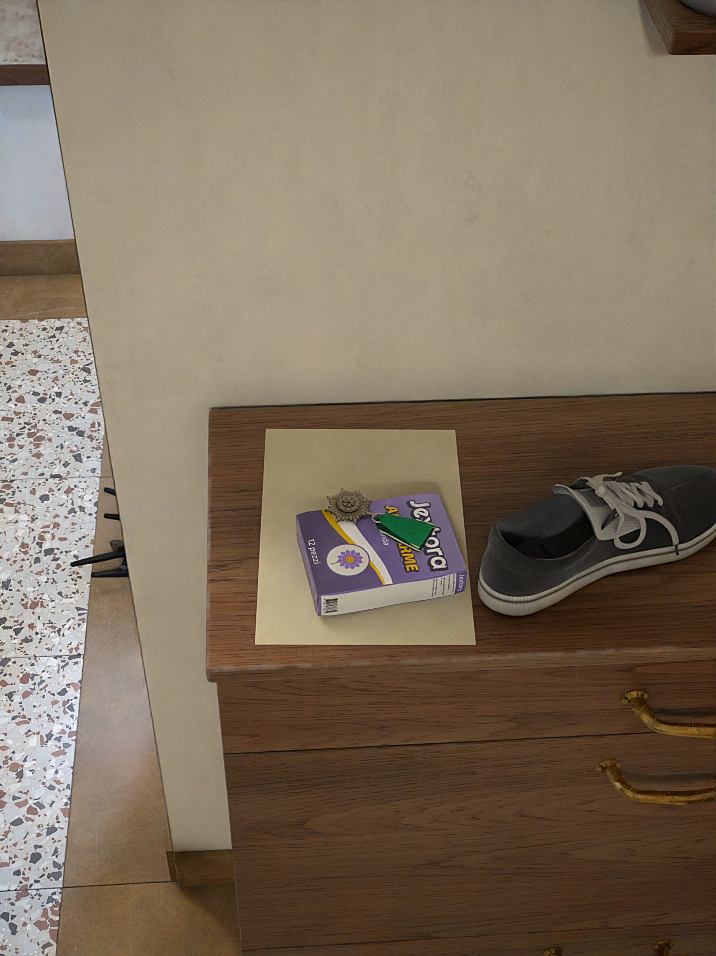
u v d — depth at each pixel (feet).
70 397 8.214
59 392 8.244
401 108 3.214
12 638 6.887
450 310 3.682
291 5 3.003
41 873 5.961
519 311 3.703
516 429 3.805
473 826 3.873
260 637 3.250
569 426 3.819
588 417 3.849
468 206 3.435
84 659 6.804
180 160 3.272
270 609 3.313
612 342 3.813
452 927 4.348
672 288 3.685
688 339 3.826
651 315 3.750
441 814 3.809
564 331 3.769
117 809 6.199
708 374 3.933
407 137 3.273
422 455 3.717
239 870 3.959
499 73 3.166
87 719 6.547
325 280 3.573
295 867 3.972
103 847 6.059
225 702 3.323
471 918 4.311
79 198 3.329
